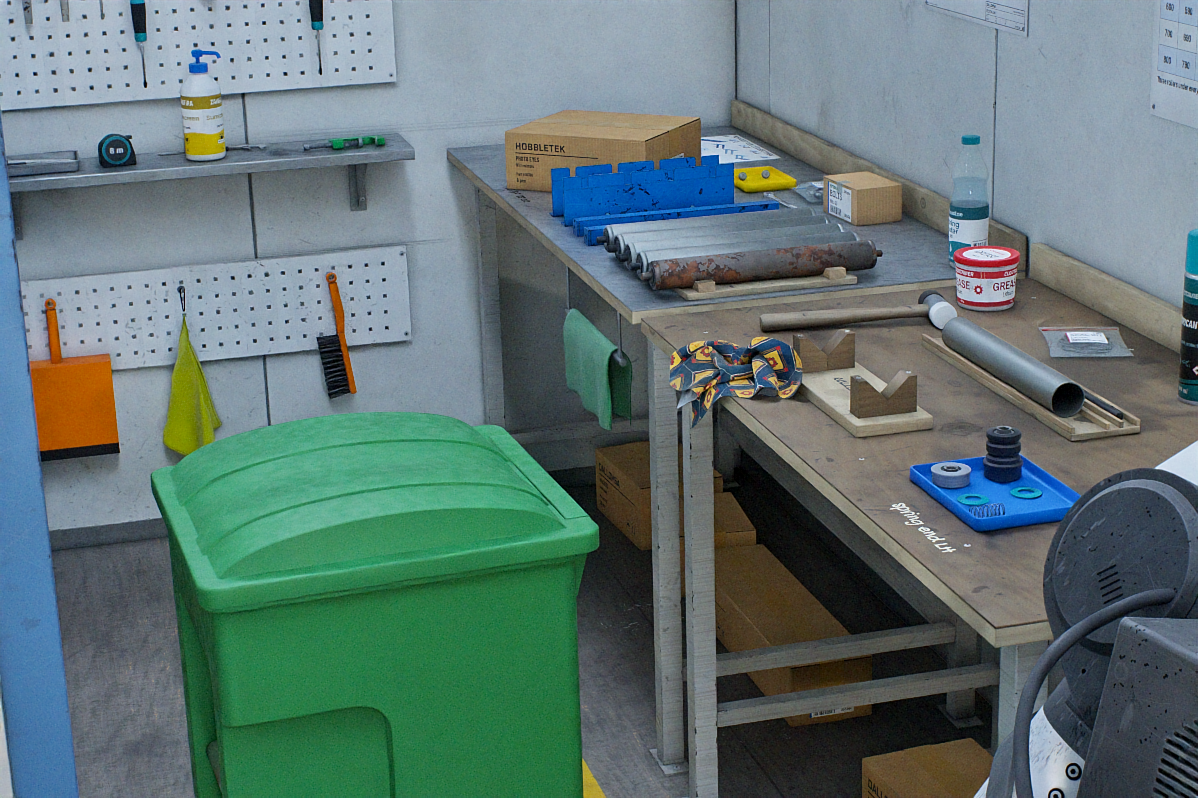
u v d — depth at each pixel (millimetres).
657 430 3611
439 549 2748
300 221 4846
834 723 3951
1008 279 3397
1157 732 811
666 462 3632
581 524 2818
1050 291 3515
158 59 4641
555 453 5174
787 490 4998
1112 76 3306
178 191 4754
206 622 2754
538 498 2882
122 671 4266
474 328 5029
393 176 4874
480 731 2835
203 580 2671
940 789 3405
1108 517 993
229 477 2930
